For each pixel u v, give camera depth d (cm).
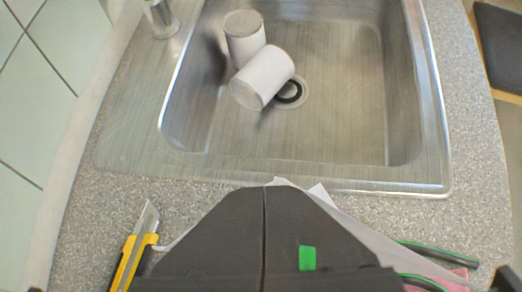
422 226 38.0
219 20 68.5
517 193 124.3
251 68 62.8
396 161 55.2
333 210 15.8
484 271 34.3
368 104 66.2
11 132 32.0
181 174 43.9
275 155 63.3
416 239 37.4
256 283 8.2
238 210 13.5
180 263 10.2
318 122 65.5
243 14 66.0
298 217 12.7
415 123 46.7
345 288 7.8
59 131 41.0
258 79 61.9
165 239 40.6
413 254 17.9
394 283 7.7
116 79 53.5
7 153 31.5
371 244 22.8
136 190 44.0
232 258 10.4
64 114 41.8
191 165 44.5
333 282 8.1
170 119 51.4
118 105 50.6
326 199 40.6
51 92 38.5
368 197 40.5
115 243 40.8
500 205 37.6
